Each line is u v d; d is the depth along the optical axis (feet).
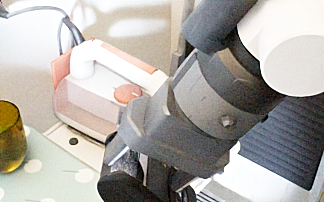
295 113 3.188
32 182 2.340
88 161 2.553
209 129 1.467
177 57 3.553
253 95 1.353
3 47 2.619
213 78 1.378
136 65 2.349
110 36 3.324
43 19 2.775
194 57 1.441
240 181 4.250
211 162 1.678
